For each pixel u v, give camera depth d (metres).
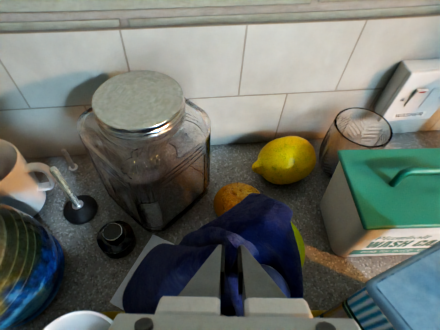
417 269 0.213
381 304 0.203
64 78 0.380
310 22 0.354
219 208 0.426
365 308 0.223
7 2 0.309
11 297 0.289
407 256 0.417
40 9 0.317
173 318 0.097
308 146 0.437
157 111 0.298
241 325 0.093
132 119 0.291
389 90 0.439
